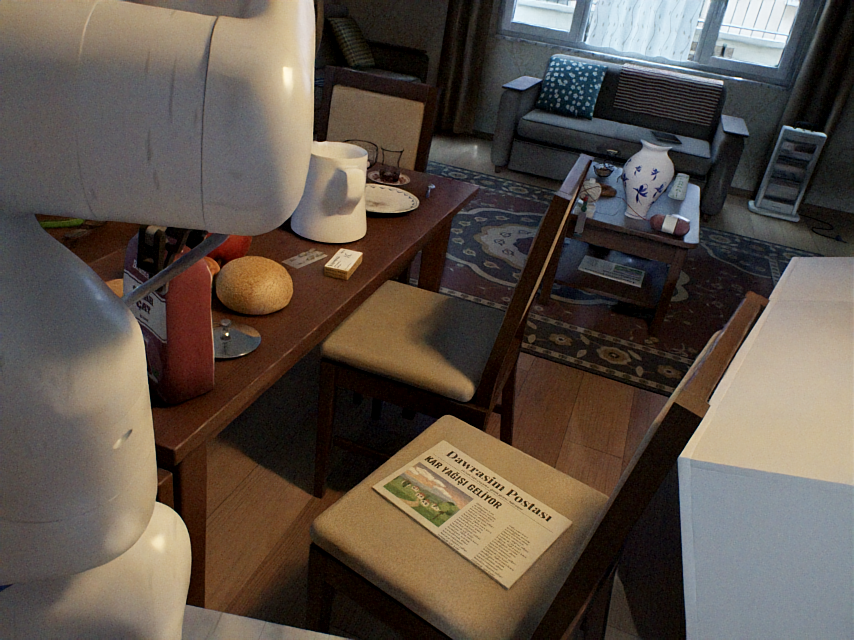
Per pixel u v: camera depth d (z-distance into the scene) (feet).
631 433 7.453
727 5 15.695
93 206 0.842
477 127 18.785
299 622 4.866
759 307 3.109
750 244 13.807
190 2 1.031
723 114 16.515
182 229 2.441
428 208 5.492
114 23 0.784
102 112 0.765
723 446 3.286
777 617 3.236
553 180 16.088
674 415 2.290
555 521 3.833
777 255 13.430
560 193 4.263
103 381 0.885
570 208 5.408
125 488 1.051
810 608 3.127
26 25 0.752
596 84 15.719
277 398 7.155
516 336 6.037
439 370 5.100
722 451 3.245
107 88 0.762
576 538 3.768
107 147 0.779
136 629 1.293
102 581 1.266
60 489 0.950
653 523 6.248
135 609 1.284
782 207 15.819
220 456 6.265
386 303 5.942
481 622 3.207
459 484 4.002
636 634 5.156
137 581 1.290
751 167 16.764
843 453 3.071
